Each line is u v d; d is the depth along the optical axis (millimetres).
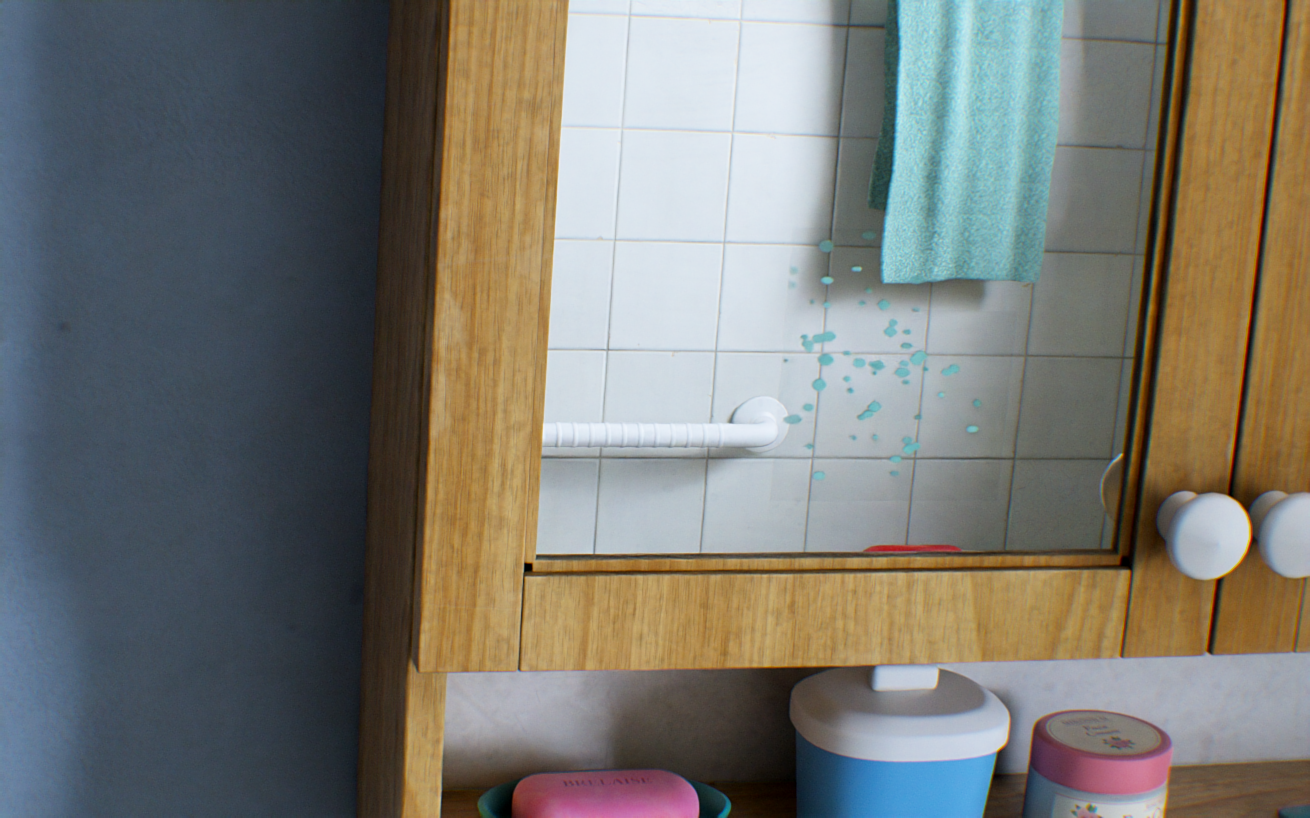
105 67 995
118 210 1012
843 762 1037
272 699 1080
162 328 1028
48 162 1000
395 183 986
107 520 1044
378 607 1026
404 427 956
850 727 1031
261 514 1058
